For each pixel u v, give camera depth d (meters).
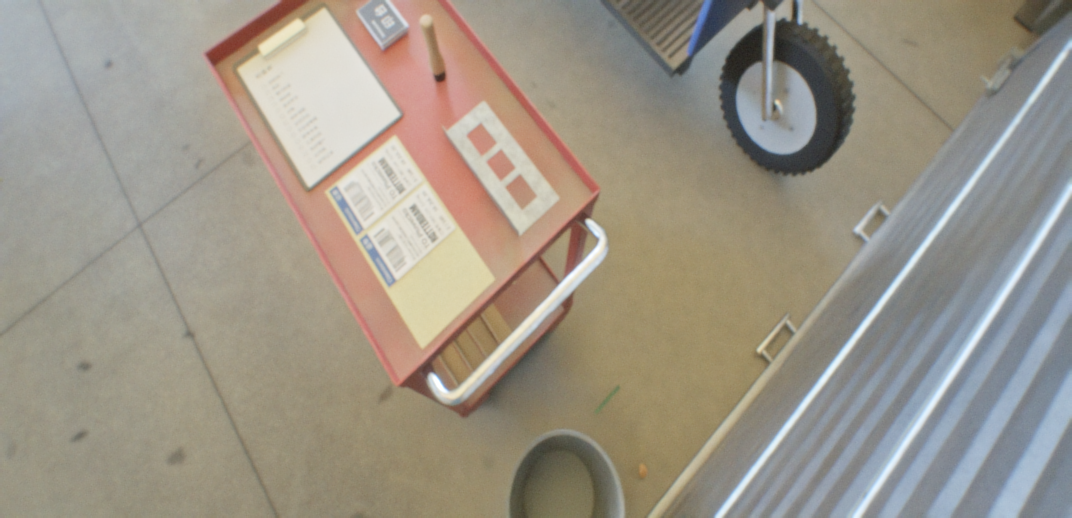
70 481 1.400
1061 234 0.749
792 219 1.682
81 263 1.607
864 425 0.809
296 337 1.538
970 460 0.566
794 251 1.645
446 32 0.908
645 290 1.597
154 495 1.392
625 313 1.572
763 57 1.398
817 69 1.327
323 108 0.848
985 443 0.568
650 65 1.879
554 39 1.913
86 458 1.420
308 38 0.895
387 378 1.501
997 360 0.665
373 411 1.470
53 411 1.460
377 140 0.835
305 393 1.485
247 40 0.893
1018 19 1.963
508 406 1.479
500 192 0.805
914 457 0.652
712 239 1.656
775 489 0.912
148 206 1.674
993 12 1.986
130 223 1.654
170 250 1.624
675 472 1.425
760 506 0.907
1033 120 1.220
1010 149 1.226
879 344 1.006
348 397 1.482
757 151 1.690
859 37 1.933
